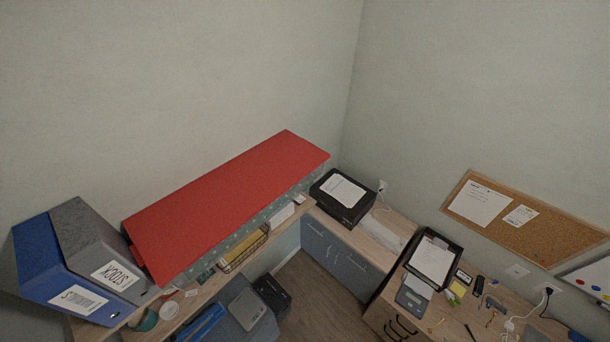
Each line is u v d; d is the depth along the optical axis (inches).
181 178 35.70
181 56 27.28
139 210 33.09
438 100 47.00
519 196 45.36
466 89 42.66
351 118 65.47
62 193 25.23
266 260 76.19
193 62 28.61
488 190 48.77
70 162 24.40
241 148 42.13
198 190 35.82
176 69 27.57
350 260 67.79
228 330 51.82
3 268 24.62
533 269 51.48
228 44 30.77
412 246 65.51
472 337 49.65
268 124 44.33
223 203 34.05
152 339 36.36
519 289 56.51
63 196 25.43
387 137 60.32
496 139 43.47
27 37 18.37
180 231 30.60
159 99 27.81
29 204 23.60
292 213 53.77
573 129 35.64
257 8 31.29
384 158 64.67
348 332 74.36
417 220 68.15
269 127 44.96
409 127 54.52
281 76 40.69
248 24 31.46
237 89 35.28
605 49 29.82
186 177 36.30
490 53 37.76
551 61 33.59
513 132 41.09
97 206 28.58
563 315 52.17
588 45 30.58
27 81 19.49
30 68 19.26
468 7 36.74
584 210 39.84
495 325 51.84
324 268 89.24
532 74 35.64
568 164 38.17
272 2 32.48
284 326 75.33
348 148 72.69
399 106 53.54
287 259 89.88
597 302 44.46
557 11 30.90
